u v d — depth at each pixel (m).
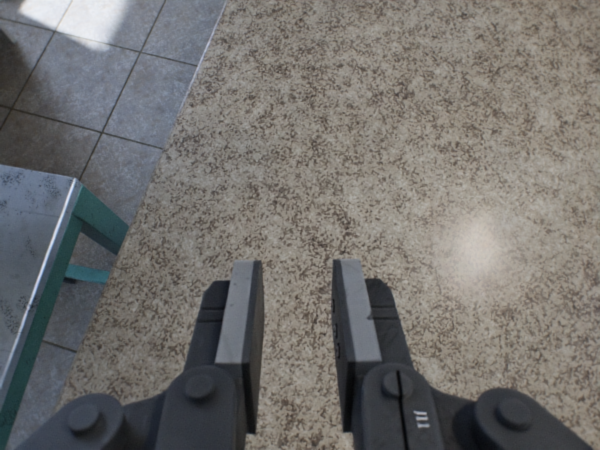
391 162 0.437
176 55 1.571
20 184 0.492
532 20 0.489
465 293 0.399
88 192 0.525
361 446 0.085
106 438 0.072
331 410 0.369
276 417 0.368
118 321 0.391
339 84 0.464
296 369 0.379
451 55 0.475
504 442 0.071
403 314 0.393
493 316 0.392
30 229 0.476
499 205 0.424
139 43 1.587
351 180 0.432
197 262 0.407
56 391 1.235
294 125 0.450
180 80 1.540
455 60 0.473
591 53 0.476
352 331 0.093
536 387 0.374
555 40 0.481
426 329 0.389
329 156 0.439
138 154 1.455
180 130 0.448
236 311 0.099
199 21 1.616
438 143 0.444
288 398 0.372
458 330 0.389
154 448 0.076
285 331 0.389
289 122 0.451
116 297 0.398
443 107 0.456
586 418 0.367
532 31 0.485
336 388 0.375
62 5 1.640
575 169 0.435
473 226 0.417
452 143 0.444
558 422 0.074
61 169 1.439
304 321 0.391
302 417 0.368
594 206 0.423
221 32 0.484
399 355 0.093
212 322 0.102
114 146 1.464
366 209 0.423
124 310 0.394
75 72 1.551
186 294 0.398
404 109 0.455
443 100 0.458
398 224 0.418
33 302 0.458
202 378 0.080
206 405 0.077
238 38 0.482
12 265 0.464
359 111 0.455
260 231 0.416
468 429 0.078
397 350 0.094
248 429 0.097
